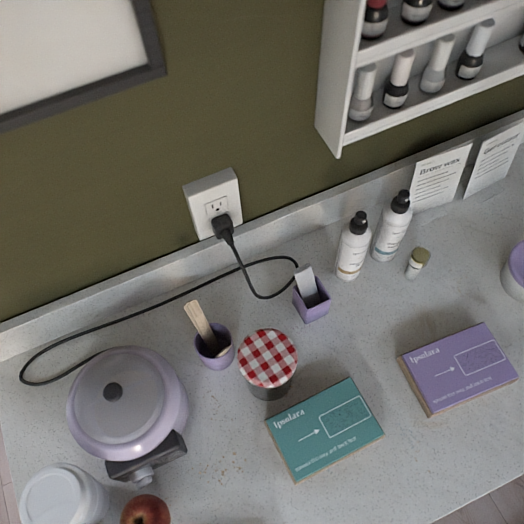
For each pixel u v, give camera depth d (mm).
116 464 680
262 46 551
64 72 473
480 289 856
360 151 809
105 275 799
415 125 813
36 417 800
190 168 670
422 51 656
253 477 743
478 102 835
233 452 760
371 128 647
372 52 531
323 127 671
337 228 925
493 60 696
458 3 552
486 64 693
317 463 715
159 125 584
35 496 619
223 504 729
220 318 859
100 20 446
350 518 712
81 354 843
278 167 751
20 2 406
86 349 847
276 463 750
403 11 547
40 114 487
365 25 531
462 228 911
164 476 751
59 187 599
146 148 606
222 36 518
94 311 834
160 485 745
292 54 578
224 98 591
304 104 658
